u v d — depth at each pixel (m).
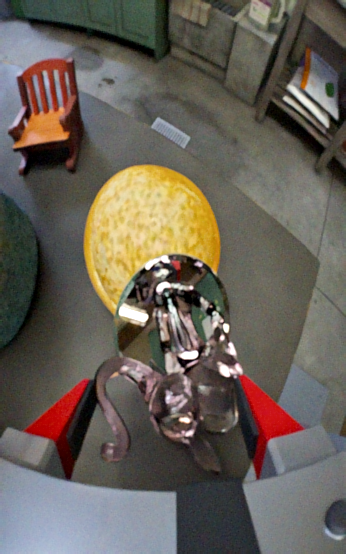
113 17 1.219
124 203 0.160
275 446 0.054
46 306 0.185
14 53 1.466
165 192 0.164
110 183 0.185
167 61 1.417
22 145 0.184
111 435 0.168
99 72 1.376
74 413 0.076
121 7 1.138
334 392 1.019
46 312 0.184
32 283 0.174
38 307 0.185
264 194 1.224
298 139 1.335
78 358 0.179
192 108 1.324
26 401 0.168
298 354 1.057
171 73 1.389
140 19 1.165
